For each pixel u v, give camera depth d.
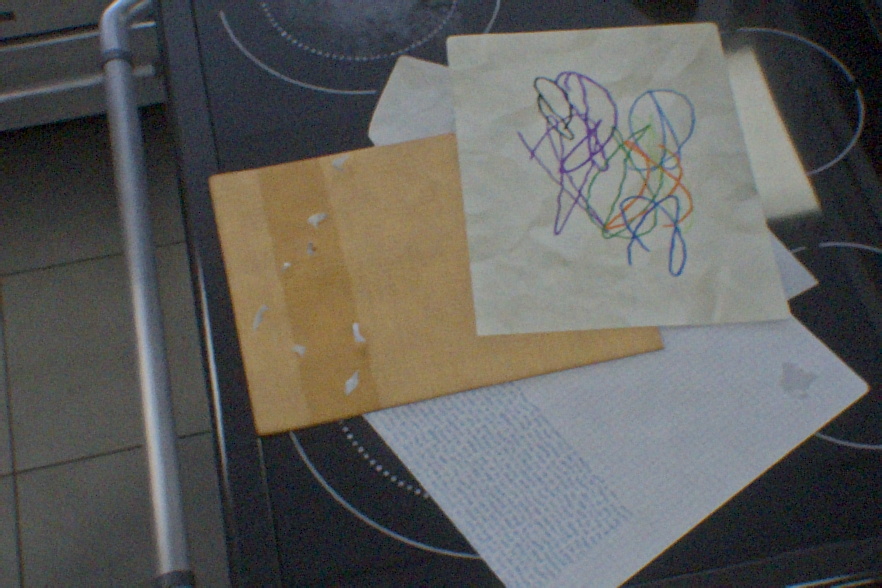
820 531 0.856
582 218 0.981
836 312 0.945
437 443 0.886
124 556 1.814
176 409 1.935
